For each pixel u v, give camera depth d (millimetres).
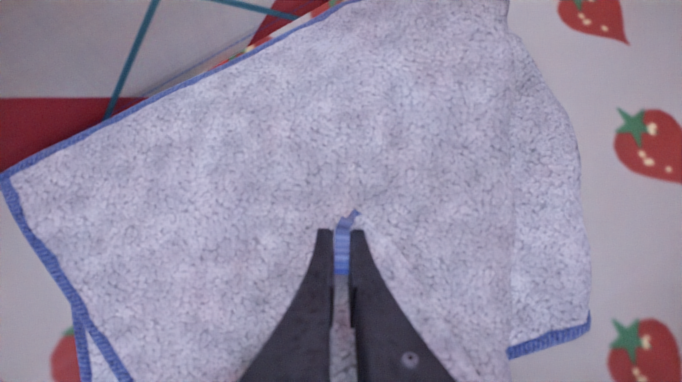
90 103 142
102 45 126
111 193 132
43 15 107
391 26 148
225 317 126
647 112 168
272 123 137
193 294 127
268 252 129
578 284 131
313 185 133
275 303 128
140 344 123
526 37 177
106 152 138
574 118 166
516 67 153
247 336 125
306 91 142
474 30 134
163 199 131
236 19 153
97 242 129
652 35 180
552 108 145
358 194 134
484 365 116
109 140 141
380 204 134
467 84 131
